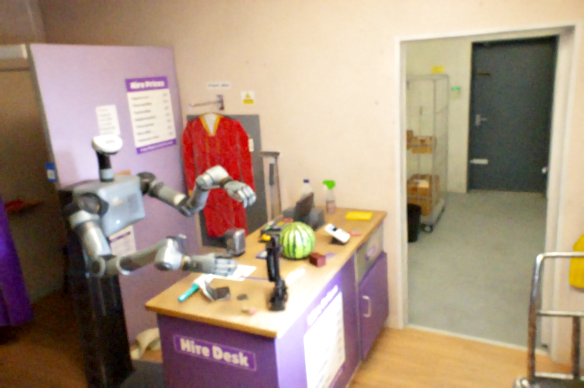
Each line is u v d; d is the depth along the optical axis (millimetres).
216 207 3586
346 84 3006
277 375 1869
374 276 2929
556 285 2787
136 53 3183
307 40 3042
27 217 3938
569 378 2266
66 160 2753
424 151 5072
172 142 3535
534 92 5928
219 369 1998
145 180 2389
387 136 2978
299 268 2230
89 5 3724
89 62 2860
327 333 2314
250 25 3186
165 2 3424
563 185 2636
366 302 2803
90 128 2887
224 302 2032
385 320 3210
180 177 3636
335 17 2929
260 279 2223
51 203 4119
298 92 3160
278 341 1851
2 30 3702
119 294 2511
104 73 2960
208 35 3343
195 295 2111
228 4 3216
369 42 2879
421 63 6195
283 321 1856
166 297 2111
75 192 2130
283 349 1894
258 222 3560
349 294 2582
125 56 3101
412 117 6417
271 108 3278
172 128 3527
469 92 6040
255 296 2066
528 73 5903
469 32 2638
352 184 3164
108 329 2439
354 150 3096
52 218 4136
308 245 2366
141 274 3332
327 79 3051
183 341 2047
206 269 1717
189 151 3491
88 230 1963
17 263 3227
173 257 1712
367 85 2950
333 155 3169
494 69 6047
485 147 6324
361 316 2735
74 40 3883
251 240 2722
